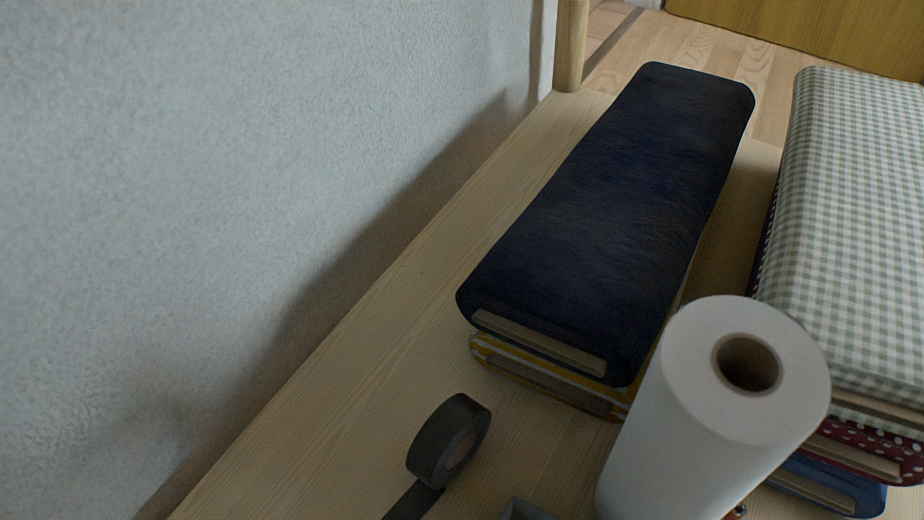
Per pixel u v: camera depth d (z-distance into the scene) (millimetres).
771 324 345
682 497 362
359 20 569
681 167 654
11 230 329
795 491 481
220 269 526
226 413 607
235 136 483
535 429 575
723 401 308
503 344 574
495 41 863
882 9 1429
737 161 885
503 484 534
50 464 412
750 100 784
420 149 785
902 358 379
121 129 379
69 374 405
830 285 443
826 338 405
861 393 392
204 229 490
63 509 436
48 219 351
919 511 483
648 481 380
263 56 476
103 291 413
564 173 660
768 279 477
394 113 695
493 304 540
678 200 611
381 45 619
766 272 490
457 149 887
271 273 598
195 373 541
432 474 478
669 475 353
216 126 460
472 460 553
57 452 415
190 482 587
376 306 694
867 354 387
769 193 827
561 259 560
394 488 534
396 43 642
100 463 461
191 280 497
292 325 666
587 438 565
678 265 557
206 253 502
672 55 1613
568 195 630
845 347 396
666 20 1799
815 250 475
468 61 811
